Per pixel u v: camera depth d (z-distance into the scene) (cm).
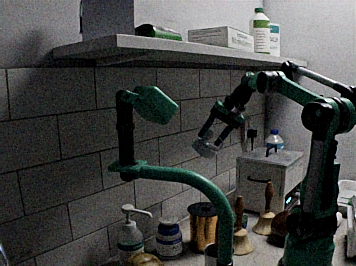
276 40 115.3
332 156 44.3
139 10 75.0
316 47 119.8
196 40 81.3
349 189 113.9
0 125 51.1
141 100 52.9
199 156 101.6
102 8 55.4
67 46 54.7
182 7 87.9
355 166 117.5
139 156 79.8
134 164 55.7
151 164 83.7
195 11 92.9
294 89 56.3
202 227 76.0
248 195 100.4
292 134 133.4
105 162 71.2
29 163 56.3
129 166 55.0
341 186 113.5
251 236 85.3
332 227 48.4
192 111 95.7
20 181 55.1
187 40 91.4
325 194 45.9
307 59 123.2
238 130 120.9
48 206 60.3
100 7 55.3
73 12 60.7
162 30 66.3
